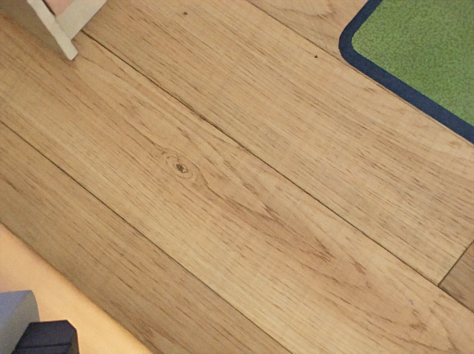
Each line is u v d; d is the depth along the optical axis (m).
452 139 1.136
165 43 1.249
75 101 1.243
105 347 0.311
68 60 1.266
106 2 1.286
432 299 1.076
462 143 1.132
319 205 1.137
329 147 1.159
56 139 1.229
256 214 1.147
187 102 1.214
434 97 1.153
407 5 1.201
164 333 1.116
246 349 1.093
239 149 1.180
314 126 1.172
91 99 1.240
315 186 1.145
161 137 1.204
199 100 1.212
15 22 1.301
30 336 0.132
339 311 1.090
